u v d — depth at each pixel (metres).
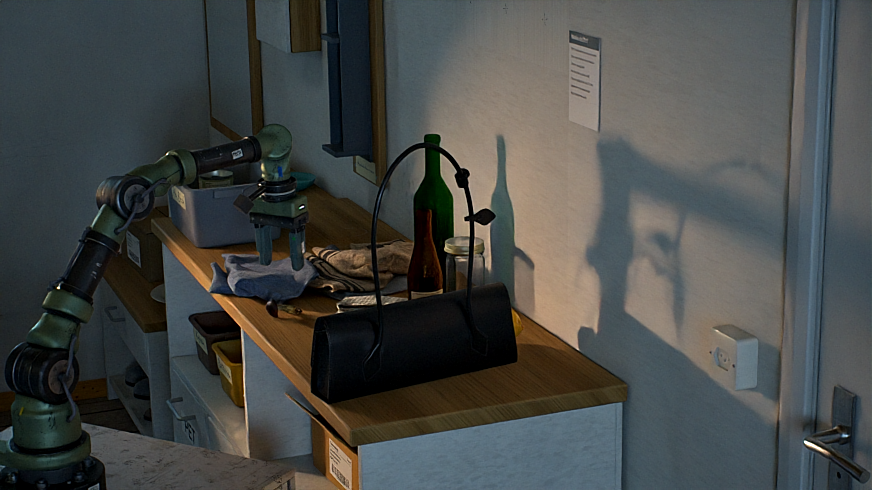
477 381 2.624
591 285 2.694
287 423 3.146
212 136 5.036
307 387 2.624
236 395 3.414
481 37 3.002
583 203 2.687
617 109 2.538
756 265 2.215
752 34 2.160
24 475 2.589
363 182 3.729
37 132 4.876
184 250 3.408
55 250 4.982
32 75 4.830
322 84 3.933
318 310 2.998
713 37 2.251
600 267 2.655
